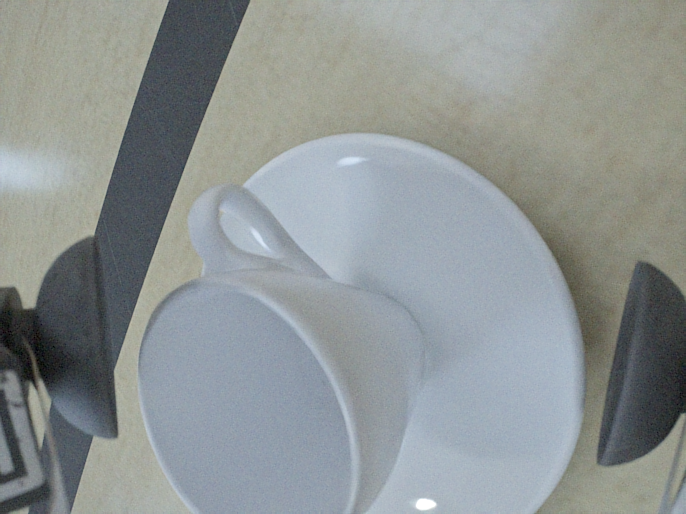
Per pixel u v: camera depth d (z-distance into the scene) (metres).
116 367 0.243
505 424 0.131
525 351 0.125
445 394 0.142
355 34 0.152
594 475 0.132
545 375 0.122
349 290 0.121
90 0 0.219
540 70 0.126
